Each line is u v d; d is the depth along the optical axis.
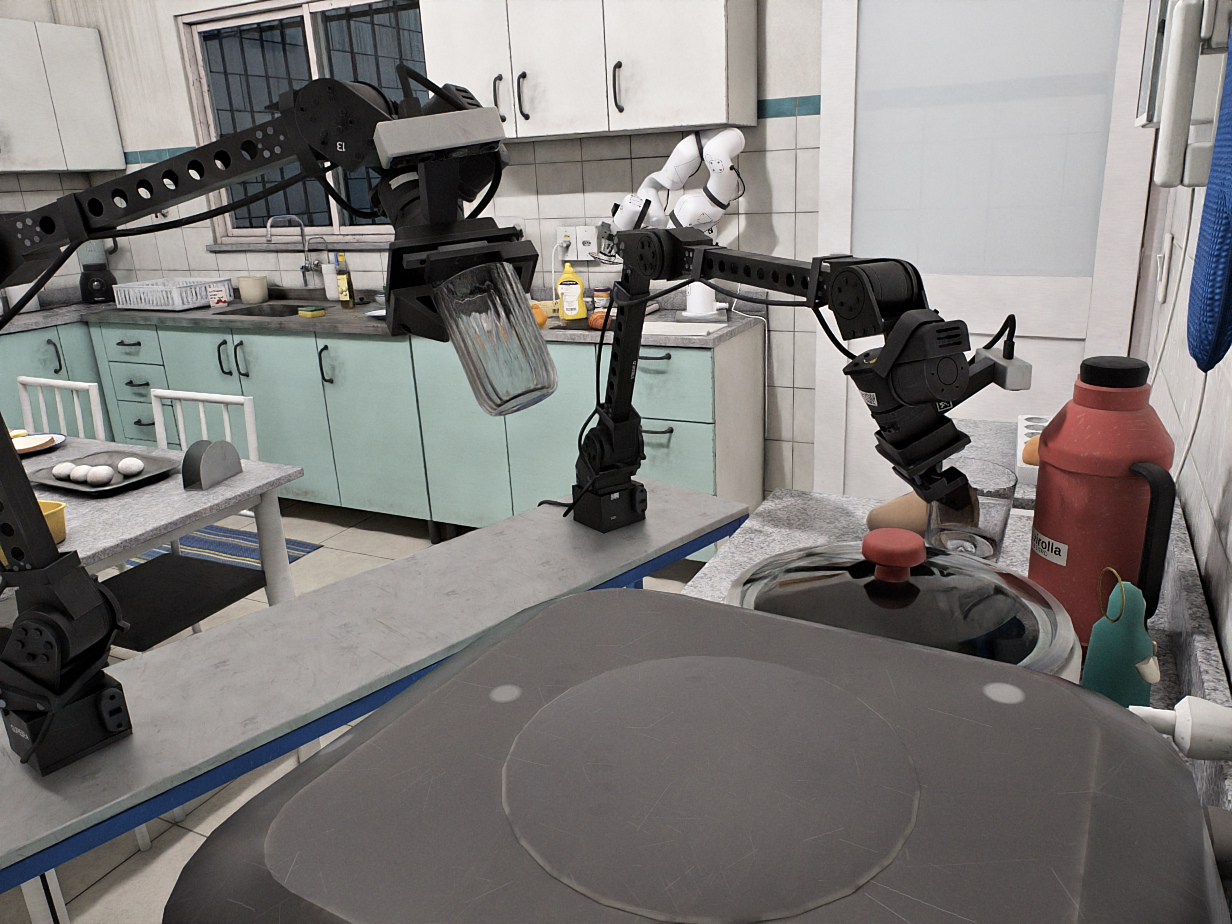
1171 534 0.998
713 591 1.070
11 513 0.911
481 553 1.479
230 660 1.179
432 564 1.445
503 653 0.339
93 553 1.576
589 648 0.340
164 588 2.111
